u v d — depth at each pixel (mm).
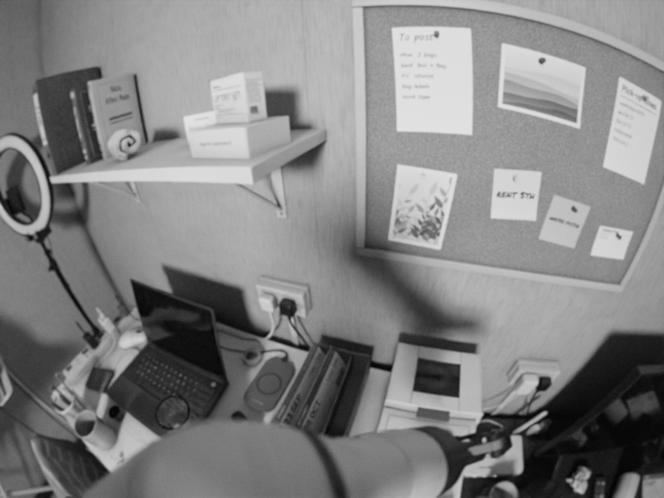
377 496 100
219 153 280
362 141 384
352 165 426
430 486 128
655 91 162
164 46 402
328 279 573
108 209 780
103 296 1080
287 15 324
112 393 511
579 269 353
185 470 55
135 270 923
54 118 393
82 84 437
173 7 350
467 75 288
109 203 757
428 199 398
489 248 404
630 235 281
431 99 321
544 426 501
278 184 487
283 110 413
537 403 578
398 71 317
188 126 359
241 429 80
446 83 304
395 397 426
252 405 544
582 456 409
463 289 474
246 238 593
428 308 525
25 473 398
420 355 498
